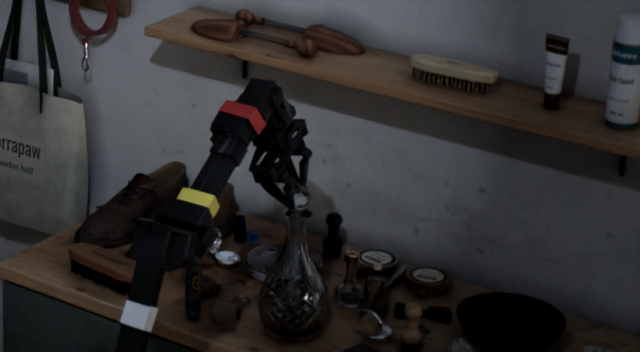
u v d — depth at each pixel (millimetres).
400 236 3392
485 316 3134
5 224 4030
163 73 3646
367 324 3067
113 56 3716
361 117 3380
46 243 3436
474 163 3256
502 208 3244
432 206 3333
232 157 2856
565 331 3127
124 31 3681
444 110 3070
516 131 3188
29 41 3849
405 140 3333
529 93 3104
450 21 3215
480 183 3259
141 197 3484
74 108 3712
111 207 3474
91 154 3820
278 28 3424
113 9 3609
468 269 3319
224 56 3541
